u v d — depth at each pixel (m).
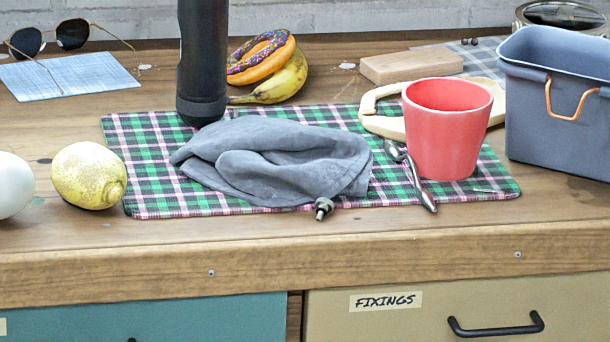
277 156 2.121
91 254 1.950
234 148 2.113
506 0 2.632
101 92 2.352
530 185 2.156
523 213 2.087
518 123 2.185
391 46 2.548
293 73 2.352
